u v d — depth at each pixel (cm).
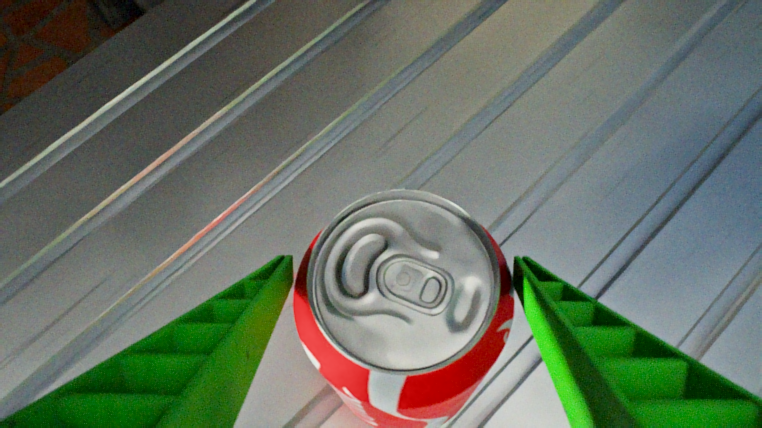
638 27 33.5
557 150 30.5
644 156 30.2
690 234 28.5
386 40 33.7
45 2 130.1
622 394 8.9
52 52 124.6
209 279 28.4
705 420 8.6
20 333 27.6
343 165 30.6
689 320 26.9
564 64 32.7
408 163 30.5
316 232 29.1
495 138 30.9
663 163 30.1
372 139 31.1
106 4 120.5
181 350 11.9
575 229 28.8
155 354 10.4
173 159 31.7
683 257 28.1
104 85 33.1
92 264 28.8
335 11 34.6
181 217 29.7
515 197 29.6
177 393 10.4
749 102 32.7
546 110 31.5
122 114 32.3
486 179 30.0
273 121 31.8
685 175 31.1
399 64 33.0
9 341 27.4
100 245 29.2
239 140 31.4
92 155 31.3
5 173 31.0
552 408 25.6
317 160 30.7
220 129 33.1
